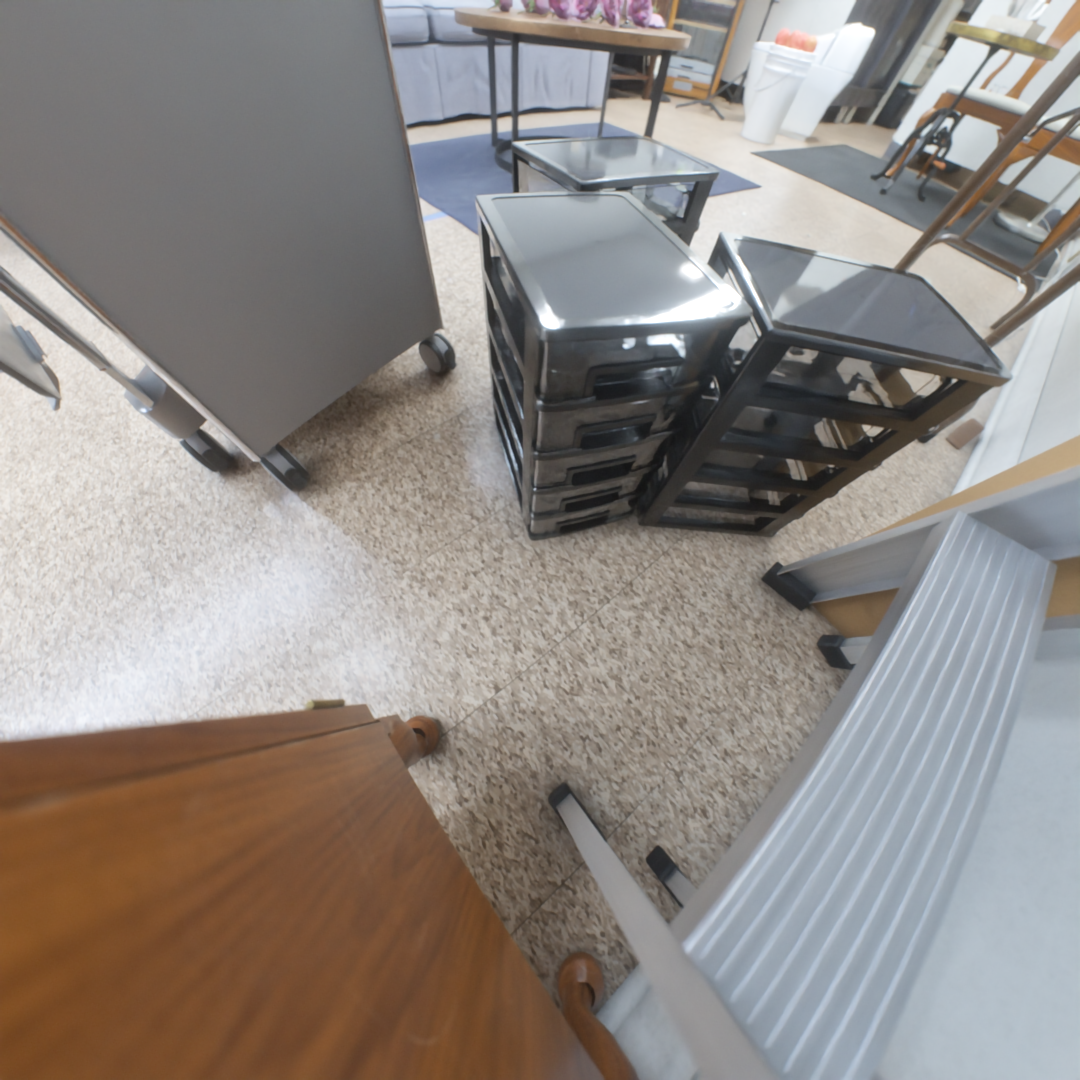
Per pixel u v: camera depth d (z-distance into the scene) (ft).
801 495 1.527
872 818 0.507
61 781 0.235
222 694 1.348
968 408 2.062
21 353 0.947
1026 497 0.768
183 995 0.214
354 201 1.256
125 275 0.863
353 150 1.141
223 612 1.504
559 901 1.129
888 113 10.022
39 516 1.639
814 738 0.648
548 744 1.376
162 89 0.718
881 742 0.573
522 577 1.700
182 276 0.972
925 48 8.649
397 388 2.224
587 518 1.713
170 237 0.897
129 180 0.765
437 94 5.051
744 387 0.979
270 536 1.697
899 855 0.476
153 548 1.614
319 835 0.447
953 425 2.535
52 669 1.312
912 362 0.828
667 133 6.173
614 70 7.121
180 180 0.843
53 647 1.353
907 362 0.830
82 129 0.658
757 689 1.519
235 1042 0.220
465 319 2.614
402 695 1.420
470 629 1.570
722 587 1.741
